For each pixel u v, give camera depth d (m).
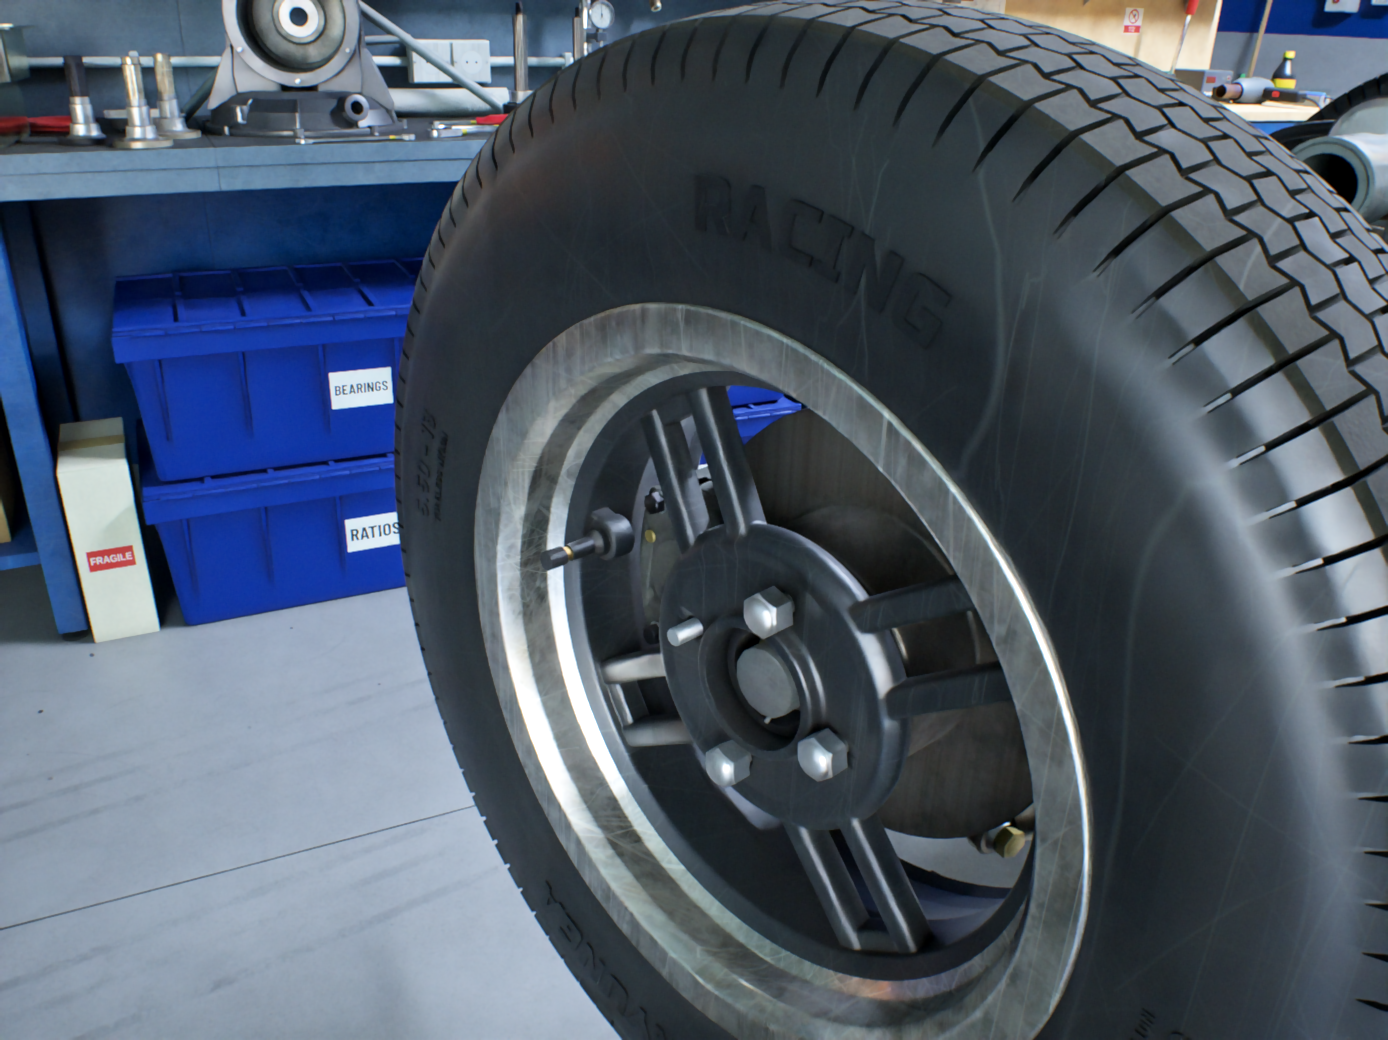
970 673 0.436
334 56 2.108
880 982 0.512
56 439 2.378
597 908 0.617
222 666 1.946
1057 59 0.350
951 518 0.368
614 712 0.632
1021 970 0.400
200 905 1.428
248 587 2.080
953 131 0.333
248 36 2.005
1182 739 0.322
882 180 0.348
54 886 1.449
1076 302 0.315
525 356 0.522
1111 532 0.321
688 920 0.588
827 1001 0.524
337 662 1.969
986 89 0.330
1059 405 0.322
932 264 0.341
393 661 1.978
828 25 0.365
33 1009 1.268
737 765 0.529
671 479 0.534
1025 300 0.323
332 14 2.086
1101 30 3.134
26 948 1.351
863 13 0.374
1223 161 0.329
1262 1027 0.330
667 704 0.657
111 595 1.983
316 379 1.980
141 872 1.478
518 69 2.179
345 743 1.754
